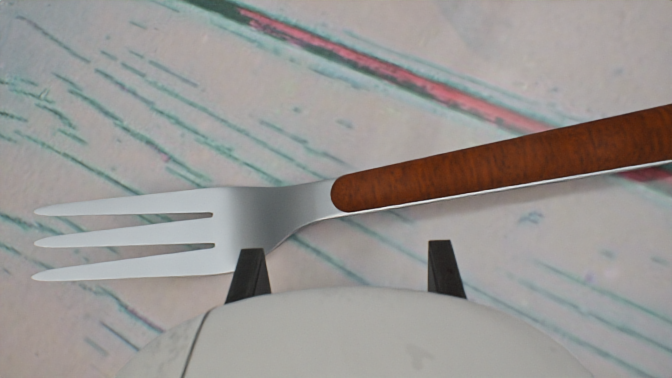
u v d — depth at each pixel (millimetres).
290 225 128
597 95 128
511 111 132
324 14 153
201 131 153
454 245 126
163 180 152
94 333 144
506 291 121
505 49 137
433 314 59
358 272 130
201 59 160
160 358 61
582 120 127
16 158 167
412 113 138
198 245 143
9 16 186
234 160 148
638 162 110
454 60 139
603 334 114
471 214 127
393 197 118
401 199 118
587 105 128
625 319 113
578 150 110
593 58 130
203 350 58
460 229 127
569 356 63
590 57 131
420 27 144
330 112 144
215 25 162
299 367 52
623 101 126
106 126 162
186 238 137
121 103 163
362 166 138
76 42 175
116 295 145
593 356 113
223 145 150
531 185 116
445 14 144
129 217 151
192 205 141
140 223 150
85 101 167
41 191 161
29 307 151
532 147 113
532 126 129
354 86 145
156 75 163
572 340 115
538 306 118
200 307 138
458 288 82
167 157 154
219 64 158
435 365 52
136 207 136
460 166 115
